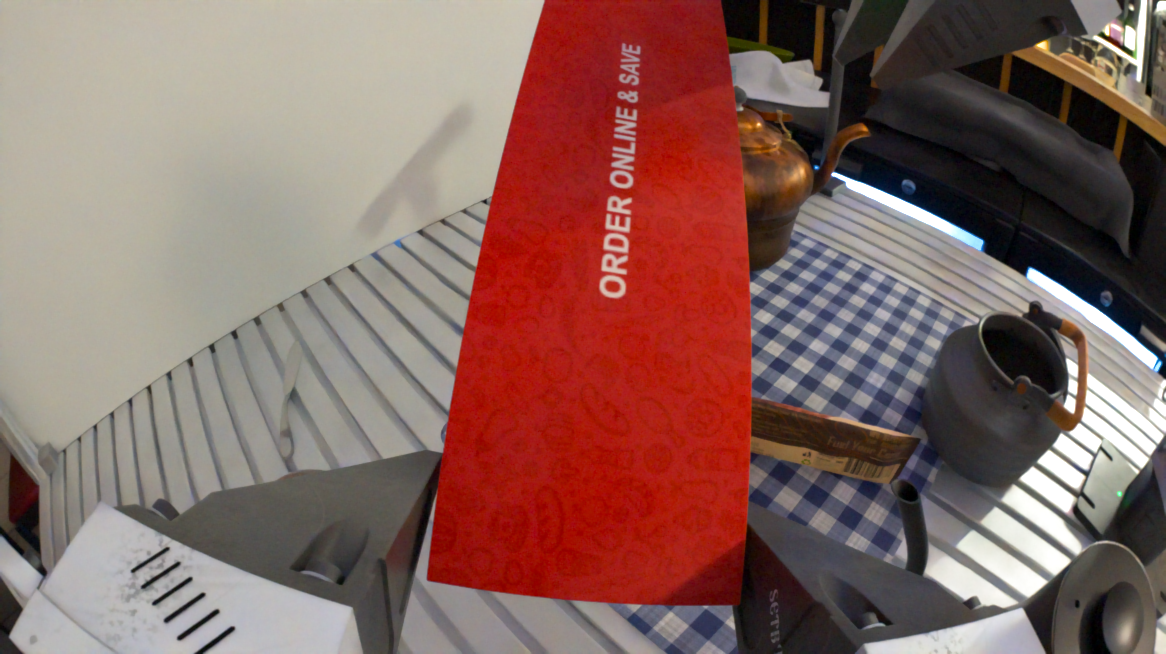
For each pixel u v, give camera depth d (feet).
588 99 0.444
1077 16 0.198
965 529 1.087
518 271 0.375
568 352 0.359
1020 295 1.806
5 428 1.031
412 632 1.036
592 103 0.443
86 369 1.409
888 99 2.783
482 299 0.364
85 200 1.190
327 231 2.046
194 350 1.798
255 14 1.373
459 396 0.338
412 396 1.597
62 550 1.025
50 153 0.984
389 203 2.197
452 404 0.336
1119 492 0.957
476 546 0.306
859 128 1.735
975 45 0.301
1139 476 0.880
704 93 0.470
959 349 1.244
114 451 1.432
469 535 0.308
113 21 0.952
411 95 2.011
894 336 1.659
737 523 0.333
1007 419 1.046
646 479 0.336
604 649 1.038
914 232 2.188
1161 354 1.408
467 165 2.383
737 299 0.392
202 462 1.394
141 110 1.229
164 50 1.183
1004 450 1.043
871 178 2.696
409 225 2.323
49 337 1.223
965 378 1.168
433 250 2.226
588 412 0.347
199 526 0.185
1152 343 1.458
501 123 2.393
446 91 2.113
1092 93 1.999
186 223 1.569
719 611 1.043
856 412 1.431
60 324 1.255
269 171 1.738
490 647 1.014
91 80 1.002
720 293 0.392
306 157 1.825
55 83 0.874
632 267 0.389
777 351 1.646
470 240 2.324
